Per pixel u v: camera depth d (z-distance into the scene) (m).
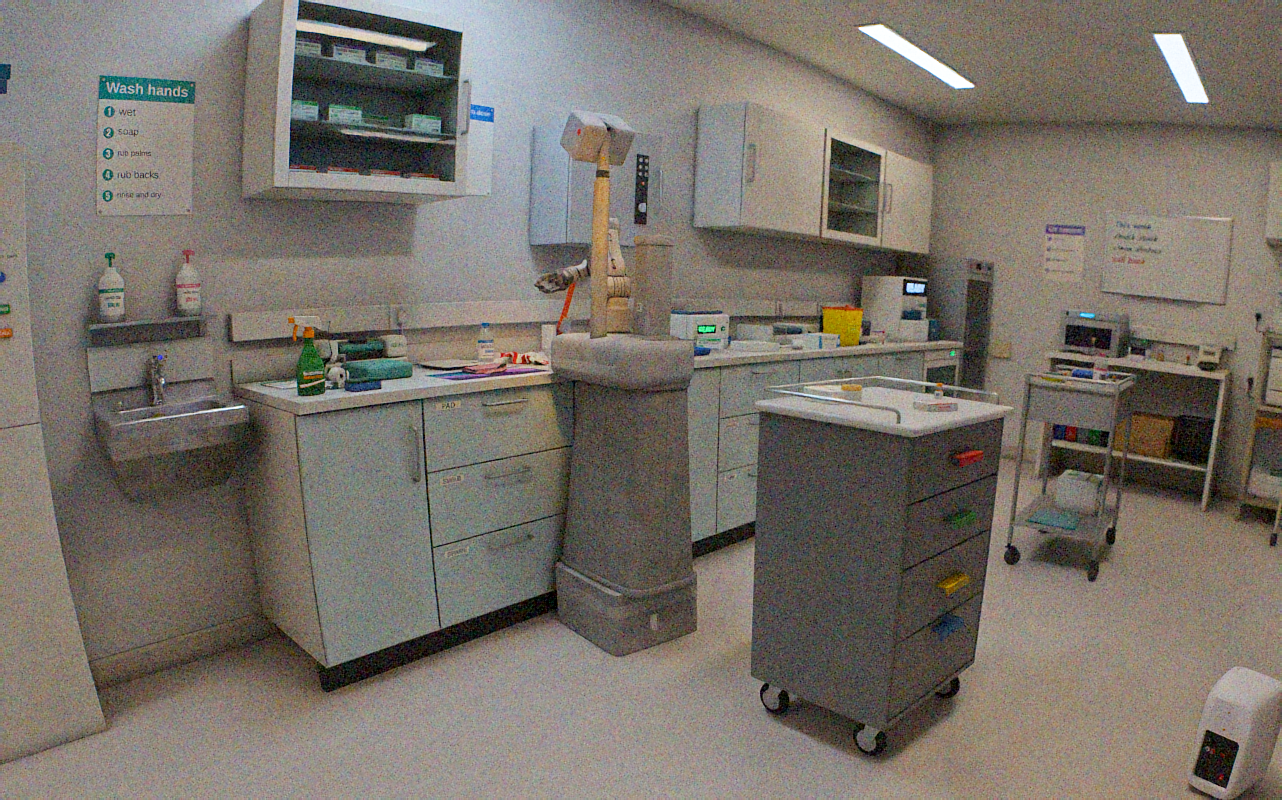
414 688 2.213
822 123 4.586
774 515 2.058
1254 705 1.738
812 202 4.103
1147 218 5.082
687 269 3.888
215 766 1.685
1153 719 2.255
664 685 2.378
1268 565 3.736
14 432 1.446
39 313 1.630
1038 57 3.841
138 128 1.740
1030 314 5.726
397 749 1.897
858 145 4.368
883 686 1.933
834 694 2.038
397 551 2.209
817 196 4.130
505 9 2.684
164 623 2.090
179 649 2.130
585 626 2.638
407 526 2.225
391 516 2.173
